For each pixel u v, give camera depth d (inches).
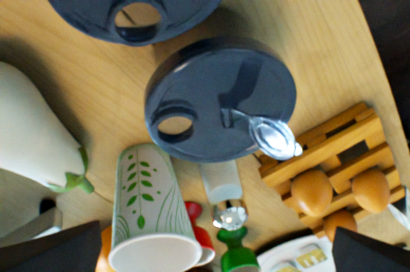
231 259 20.31
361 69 15.38
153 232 13.01
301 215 20.31
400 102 64.73
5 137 10.78
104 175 17.12
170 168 15.94
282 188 18.51
